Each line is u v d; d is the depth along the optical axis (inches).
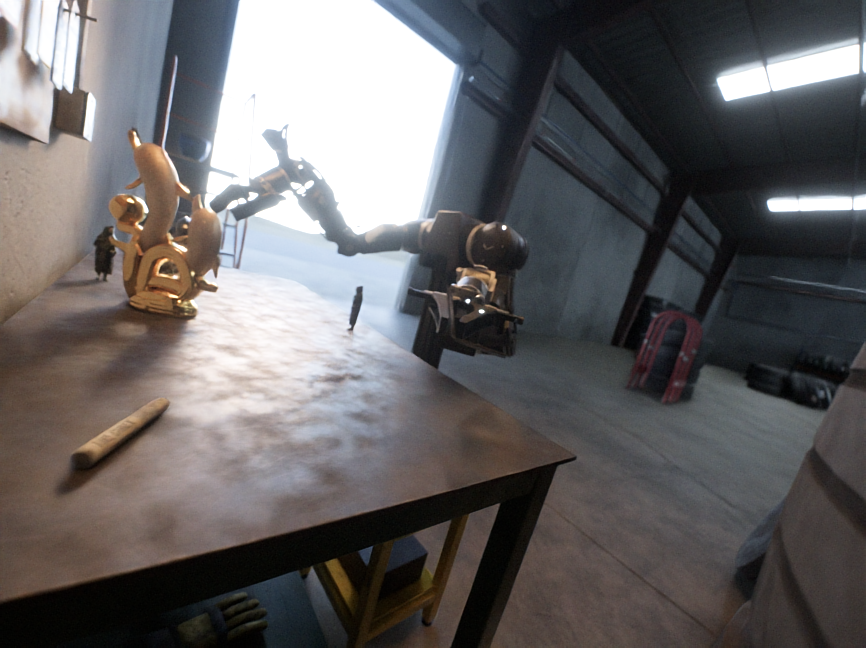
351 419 17.16
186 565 8.20
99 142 43.10
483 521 65.61
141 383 15.14
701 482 110.78
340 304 262.29
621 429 143.89
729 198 586.63
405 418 18.89
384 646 39.55
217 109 190.97
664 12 278.46
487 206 329.65
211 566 9.01
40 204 24.91
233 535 9.11
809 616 6.21
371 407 19.11
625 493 90.71
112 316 21.84
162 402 13.21
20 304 23.55
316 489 11.69
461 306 20.86
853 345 709.57
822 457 7.95
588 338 526.07
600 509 80.09
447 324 18.10
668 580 62.29
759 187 448.55
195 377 17.03
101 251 28.41
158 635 26.82
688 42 302.11
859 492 6.03
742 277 866.20
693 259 649.52
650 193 513.48
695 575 65.44
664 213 534.24
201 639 27.32
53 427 11.05
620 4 246.64
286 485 11.49
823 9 243.64
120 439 10.86
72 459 9.66
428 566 52.26
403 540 43.05
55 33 18.63
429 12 231.53
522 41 293.22
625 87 374.87
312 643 30.18
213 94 191.23
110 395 13.64
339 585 39.23
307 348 26.15
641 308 569.75
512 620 46.95
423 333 37.63
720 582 65.16
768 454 165.46
